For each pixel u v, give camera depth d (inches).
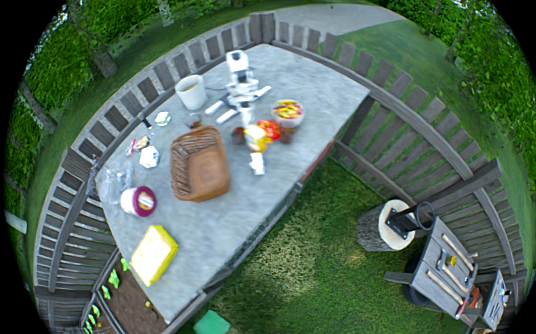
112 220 19.74
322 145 25.56
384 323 42.29
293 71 33.69
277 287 49.20
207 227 20.43
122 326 25.64
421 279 31.95
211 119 27.64
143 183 22.66
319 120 27.63
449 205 36.25
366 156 53.46
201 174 23.19
